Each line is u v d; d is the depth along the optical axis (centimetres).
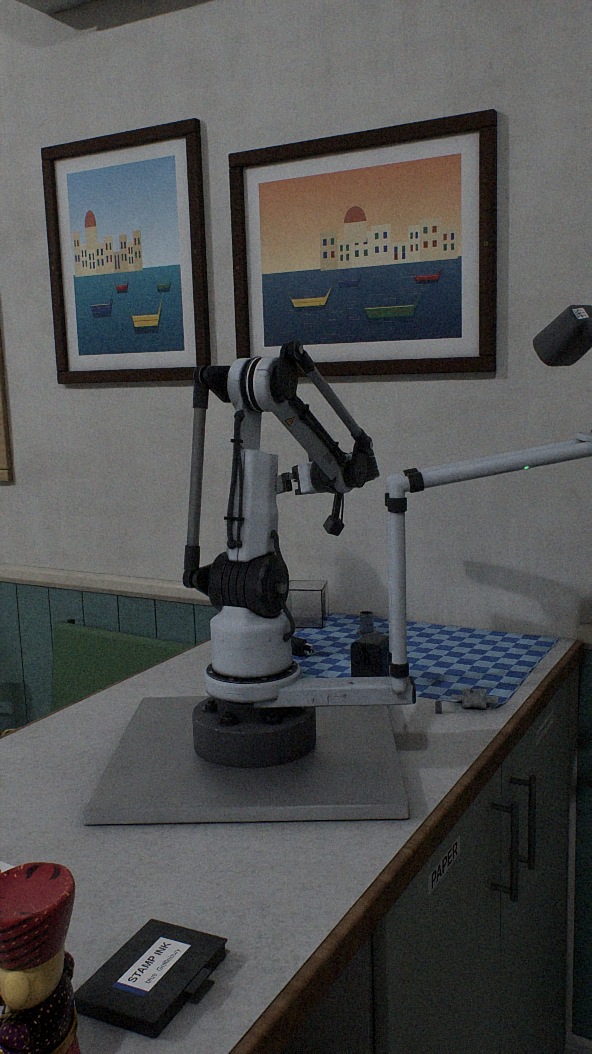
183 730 123.5
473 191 162.8
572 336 110.4
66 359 214.1
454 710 132.7
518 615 171.7
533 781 132.4
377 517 182.8
